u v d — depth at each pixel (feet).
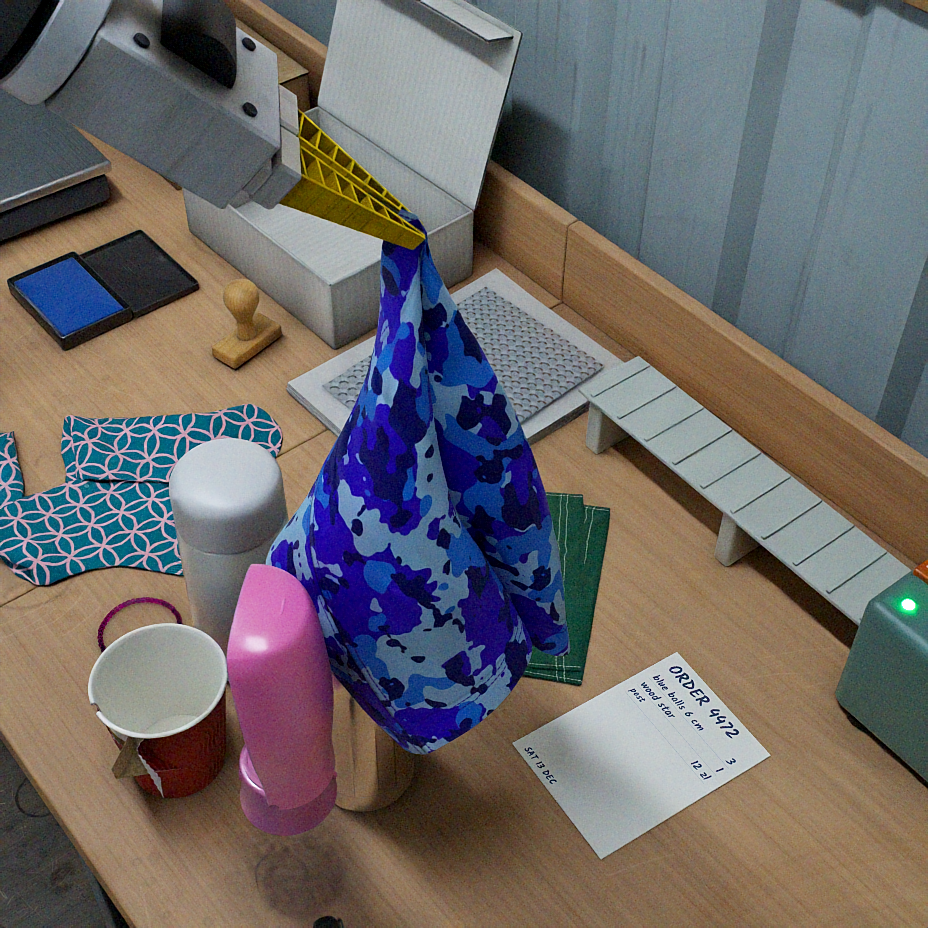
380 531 2.231
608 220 4.430
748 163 3.769
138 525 3.588
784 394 3.650
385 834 2.999
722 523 3.460
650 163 4.071
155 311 4.220
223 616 3.074
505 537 2.402
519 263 4.359
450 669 2.406
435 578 2.285
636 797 3.067
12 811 6.261
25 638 3.352
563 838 2.999
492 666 2.450
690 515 3.664
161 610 3.418
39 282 4.237
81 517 3.605
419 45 4.174
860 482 3.575
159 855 2.957
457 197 4.214
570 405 3.898
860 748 3.168
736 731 3.191
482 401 2.197
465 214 4.171
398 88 4.285
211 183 1.753
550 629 2.548
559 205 4.509
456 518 2.298
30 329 4.153
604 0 3.934
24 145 4.515
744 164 3.773
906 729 3.030
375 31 4.298
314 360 4.073
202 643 2.991
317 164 1.848
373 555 2.260
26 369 4.028
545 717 3.215
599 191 4.398
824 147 3.575
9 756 6.461
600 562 3.541
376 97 4.367
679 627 3.404
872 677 3.046
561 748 3.153
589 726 3.195
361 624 2.353
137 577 3.490
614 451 3.827
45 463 3.764
